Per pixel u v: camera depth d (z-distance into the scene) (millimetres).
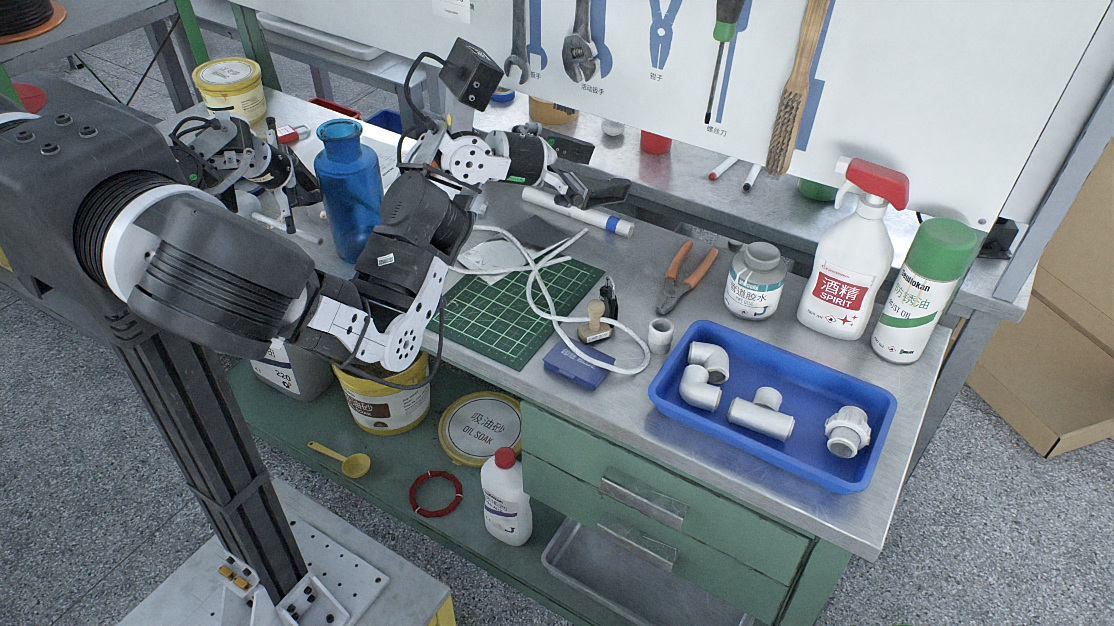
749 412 919
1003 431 1957
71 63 3307
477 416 1702
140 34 3587
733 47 984
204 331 528
